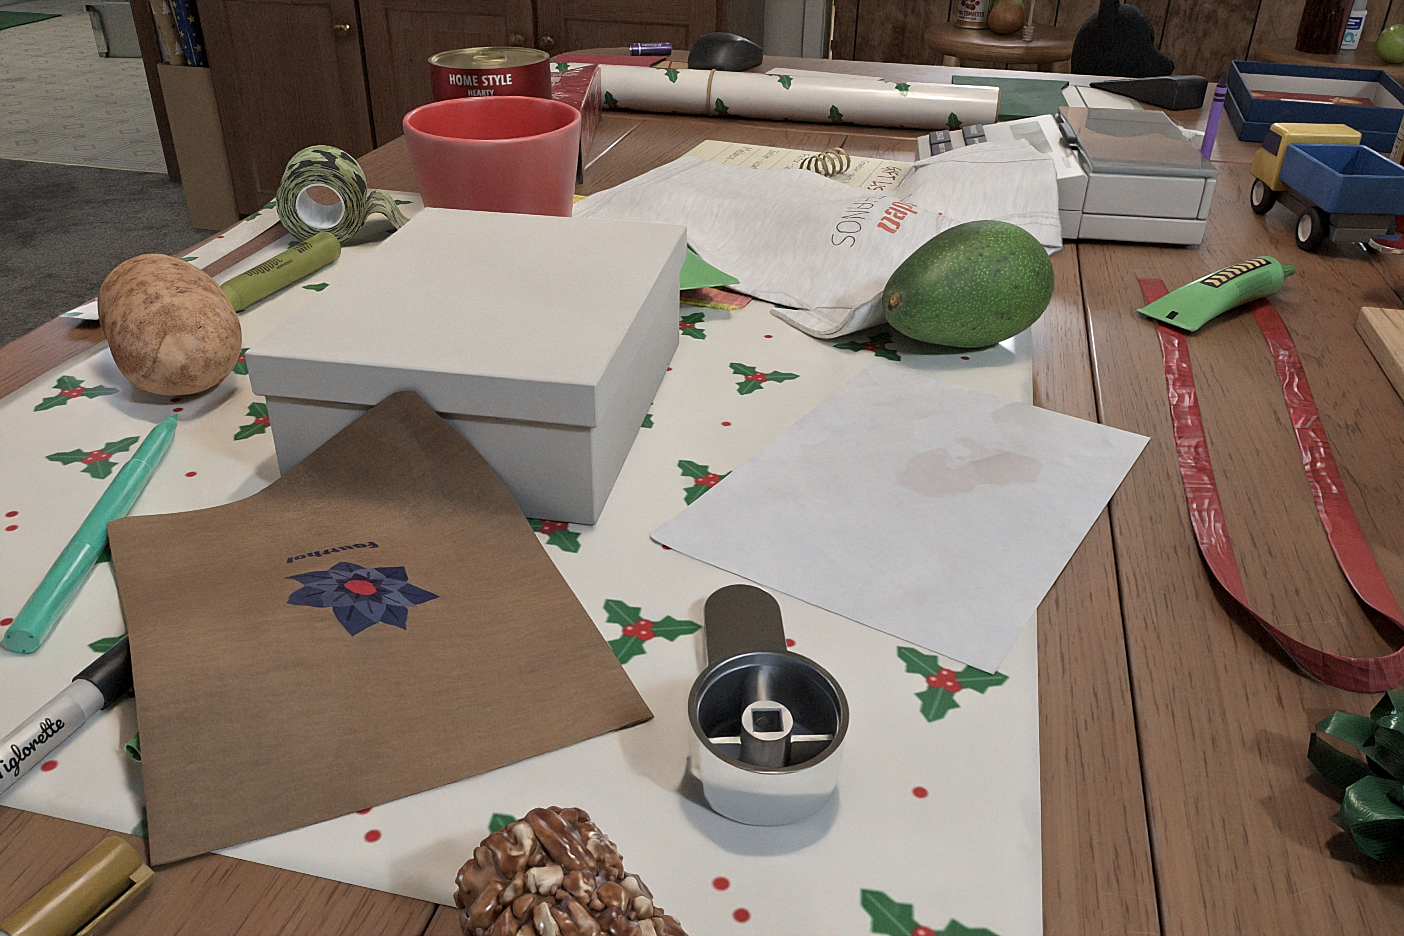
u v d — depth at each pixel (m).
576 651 0.403
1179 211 0.770
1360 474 0.522
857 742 0.367
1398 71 2.099
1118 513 0.490
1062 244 0.768
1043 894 0.318
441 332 0.477
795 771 0.320
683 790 0.349
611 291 0.520
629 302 0.508
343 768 0.348
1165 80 1.150
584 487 0.465
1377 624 0.426
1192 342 0.649
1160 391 0.594
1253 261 0.694
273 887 0.316
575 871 0.270
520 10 2.522
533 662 0.397
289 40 2.689
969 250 0.593
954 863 0.326
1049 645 0.412
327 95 2.735
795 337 0.646
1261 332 0.663
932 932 0.306
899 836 0.334
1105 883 0.321
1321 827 0.340
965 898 0.315
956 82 1.234
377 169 0.927
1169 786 0.353
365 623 0.391
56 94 4.459
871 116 1.055
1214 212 0.860
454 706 0.374
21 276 2.774
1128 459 0.530
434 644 0.396
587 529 0.473
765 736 0.337
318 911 0.309
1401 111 1.002
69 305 2.621
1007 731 0.373
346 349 0.461
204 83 2.880
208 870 0.321
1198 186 0.761
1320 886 0.321
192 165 3.007
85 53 5.167
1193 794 0.351
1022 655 0.407
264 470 0.511
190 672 0.354
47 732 0.352
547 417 0.448
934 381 0.598
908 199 0.795
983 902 0.314
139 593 0.423
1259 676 0.399
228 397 0.572
